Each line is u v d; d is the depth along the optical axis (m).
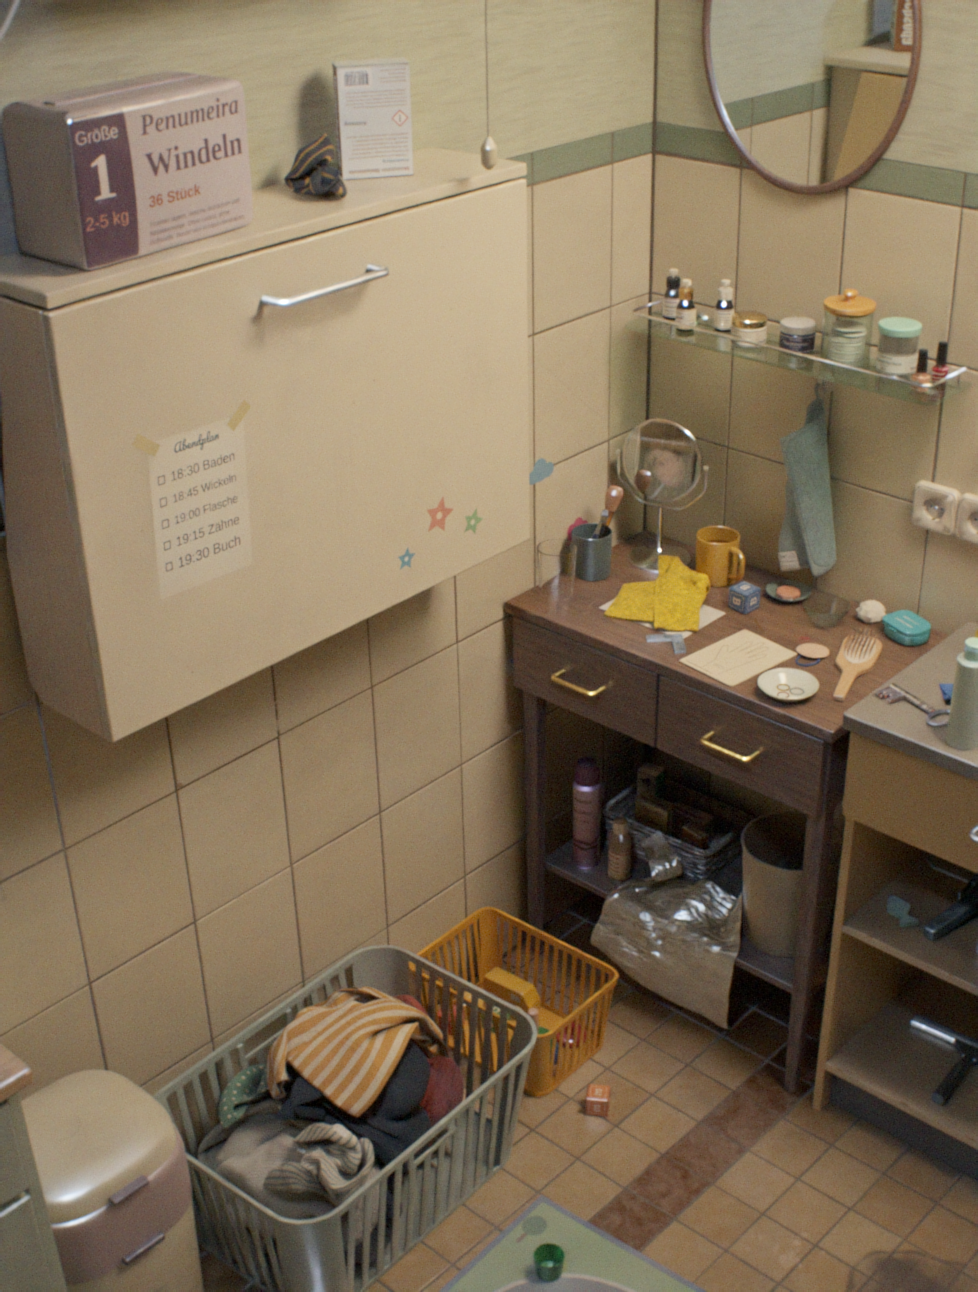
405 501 2.370
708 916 3.048
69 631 2.073
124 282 1.890
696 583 2.883
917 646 2.754
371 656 2.719
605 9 2.620
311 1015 2.647
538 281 2.720
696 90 2.721
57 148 1.822
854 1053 2.876
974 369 2.572
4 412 1.979
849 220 2.620
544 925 3.388
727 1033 3.098
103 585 2.014
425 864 3.017
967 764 2.374
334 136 2.297
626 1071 3.016
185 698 2.178
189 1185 2.361
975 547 2.694
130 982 2.549
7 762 2.234
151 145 1.879
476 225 2.290
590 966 3.279
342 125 2.216
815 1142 2.847
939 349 2.540
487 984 3.165
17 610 2.150
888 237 2.584
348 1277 2.520
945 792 2.435
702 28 2.650
